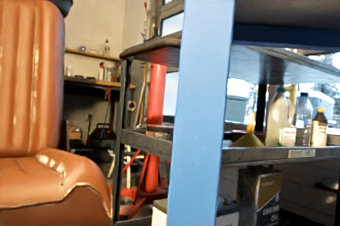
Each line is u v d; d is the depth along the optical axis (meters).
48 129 0.914
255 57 0.823
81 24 3.200
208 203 0.213
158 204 0.889
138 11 3.161
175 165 0.215
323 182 1.280
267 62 0.881
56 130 0.945
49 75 0.938
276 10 0.479
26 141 0.894
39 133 0.899
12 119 0.881
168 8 2.509
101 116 3.421
